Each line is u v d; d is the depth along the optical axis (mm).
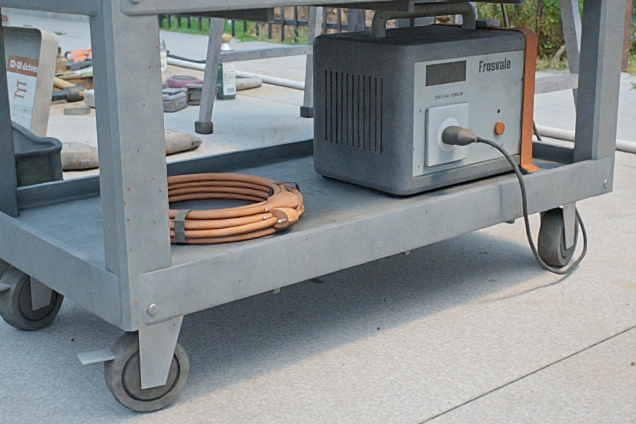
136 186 953
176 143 2397
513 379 1158
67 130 2760
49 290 1309
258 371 1179
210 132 2681
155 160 961
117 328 1317
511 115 1475
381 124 1359
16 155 1411
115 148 934
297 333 1293
